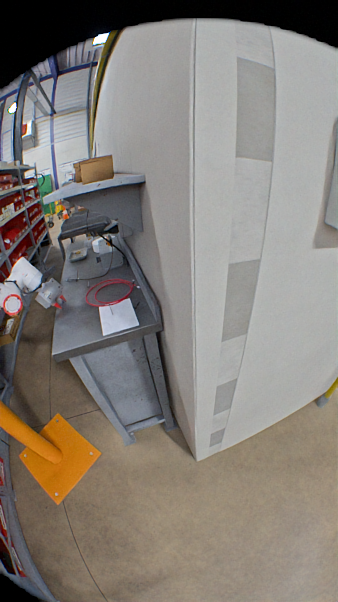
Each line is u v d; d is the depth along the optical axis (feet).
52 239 14.808
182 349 2.022
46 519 2.575
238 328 1.773
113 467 3.746
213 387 2.210
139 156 1.570
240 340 1.891
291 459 3.894
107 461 3.826
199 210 1.031
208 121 0.722
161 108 0.869
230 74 0.536
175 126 0.824
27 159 18.086
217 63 0.468
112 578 1.908
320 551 2.270
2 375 4.878
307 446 4.072
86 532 2.609
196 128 0.733
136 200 1.920
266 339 2.069
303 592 1.530
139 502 3.265
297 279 1.710
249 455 4.026
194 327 1.566
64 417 4.461
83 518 2.827
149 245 2.096
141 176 1.550
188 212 1.038
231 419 3.068
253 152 0.905
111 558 2.280
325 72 0.493
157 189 1.378
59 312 2.607
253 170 0.979
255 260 1.399
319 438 4.179
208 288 1.386
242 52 0.409
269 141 0.880
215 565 2.350
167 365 3.247
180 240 1.262
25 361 5.630
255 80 0.580
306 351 2.718
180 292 1.565
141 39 0.510
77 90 13.616
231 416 2.984
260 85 0.609
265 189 1.083
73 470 3.530
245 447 4.159
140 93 1.056
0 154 14.500
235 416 3.056
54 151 19.654
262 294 1.640
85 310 2.628
